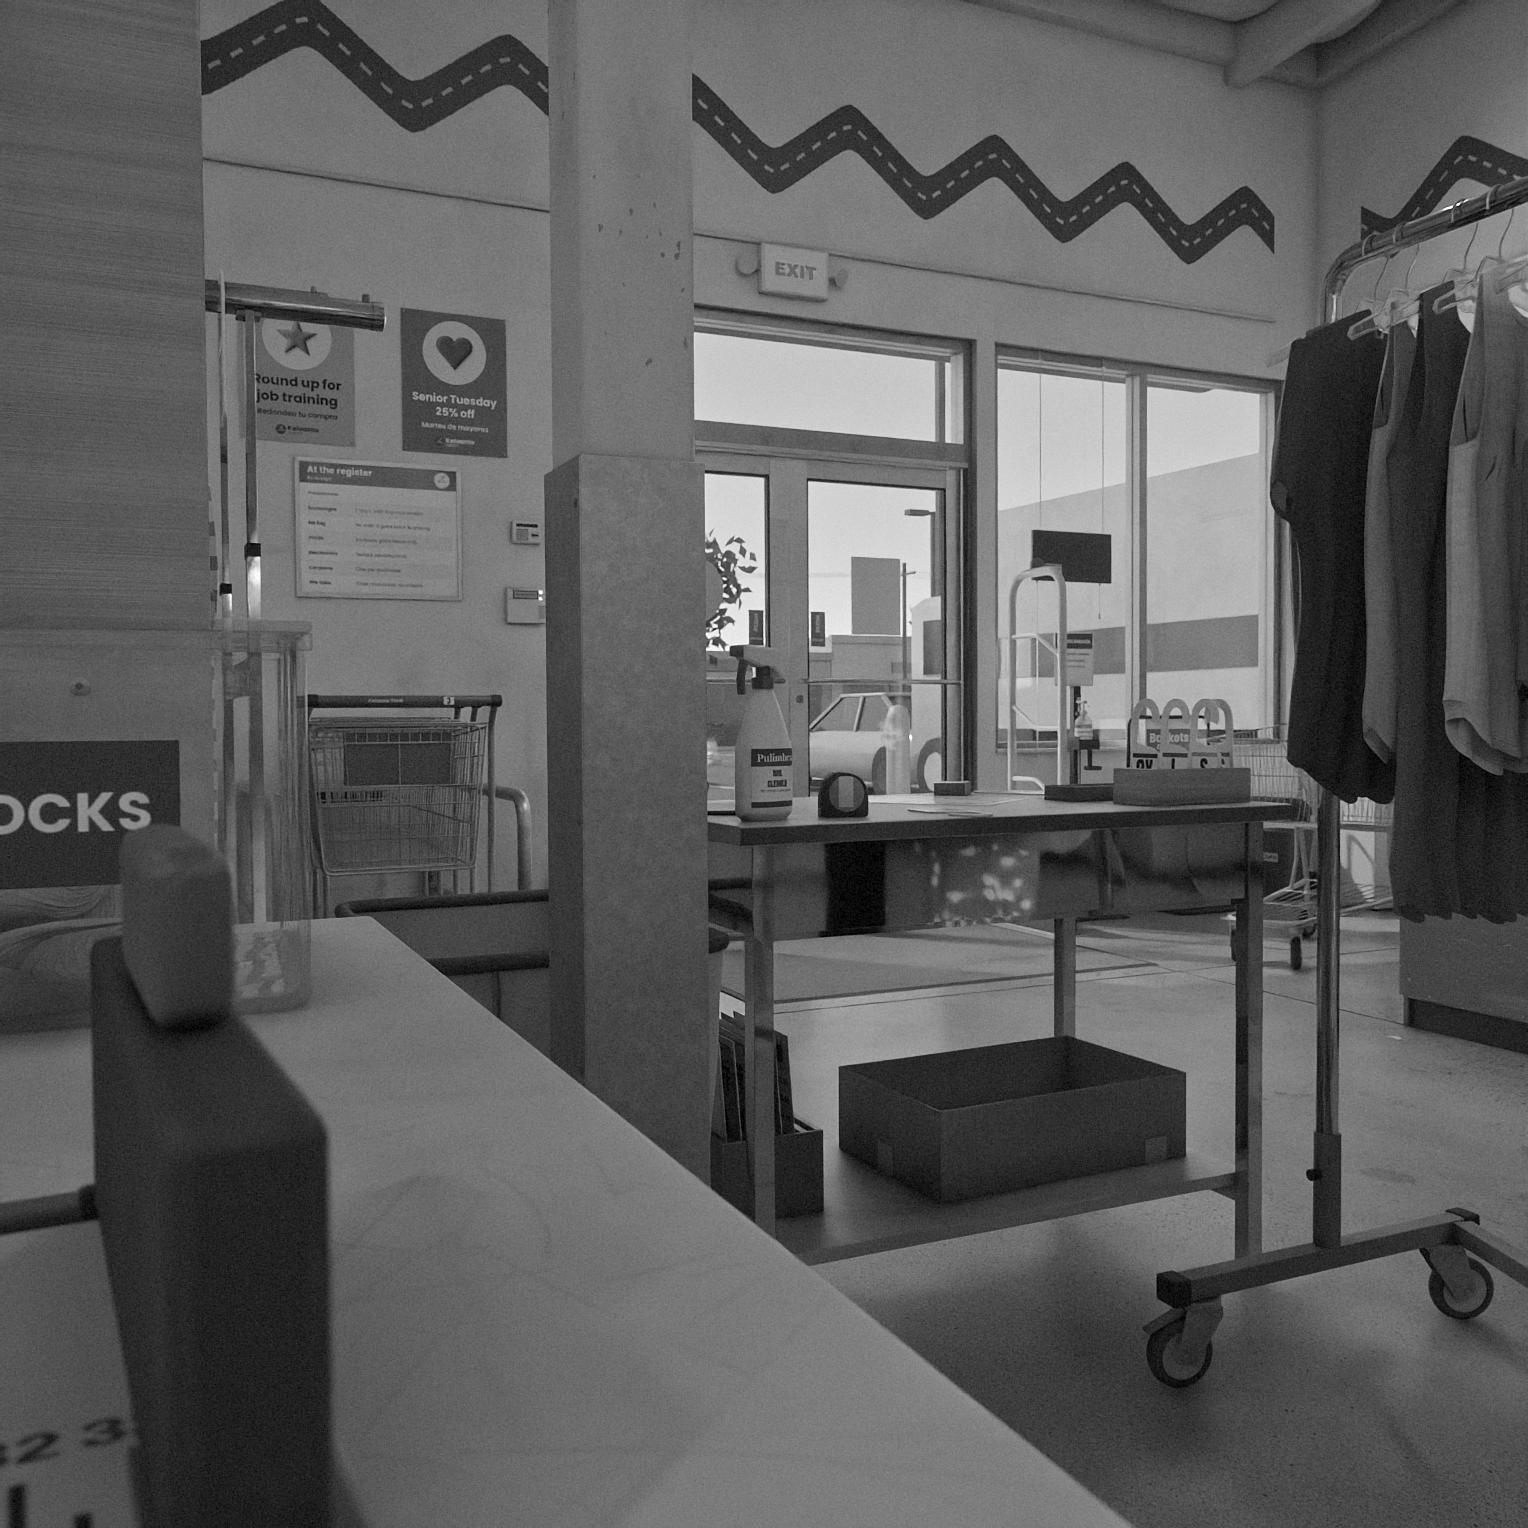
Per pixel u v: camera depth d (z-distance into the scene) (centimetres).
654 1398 17.2
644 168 144.2
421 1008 40.8
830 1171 237.0
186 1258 10.2
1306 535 181.3
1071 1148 232.0
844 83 624.0
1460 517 162.1
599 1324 19.3
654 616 145.3
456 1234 22.8
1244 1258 200.3
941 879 206.0
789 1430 16.4
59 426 55.4
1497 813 177.1
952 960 537.5
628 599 144.0
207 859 13.4
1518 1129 315.2
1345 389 183.5
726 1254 21.8
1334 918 202.7
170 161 56.9
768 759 197.0
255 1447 10.4
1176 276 706.3
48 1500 12.3
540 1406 17.0
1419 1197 271.1
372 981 45.1
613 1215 23.6
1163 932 607.9
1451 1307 215.2
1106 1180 231.4
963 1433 16.3
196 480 57.6
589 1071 143.4
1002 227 661.3
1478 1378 196.9
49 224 55.1
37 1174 26.0
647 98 144.2
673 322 146.0
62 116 55.2
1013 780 636.7
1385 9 691.4
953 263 650.3
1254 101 725.3
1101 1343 208.7
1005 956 545.8
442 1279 20.9
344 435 535.9
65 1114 29.9
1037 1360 203.3
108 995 16.1
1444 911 175.1
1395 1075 363.3
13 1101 31.0
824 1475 15.4
